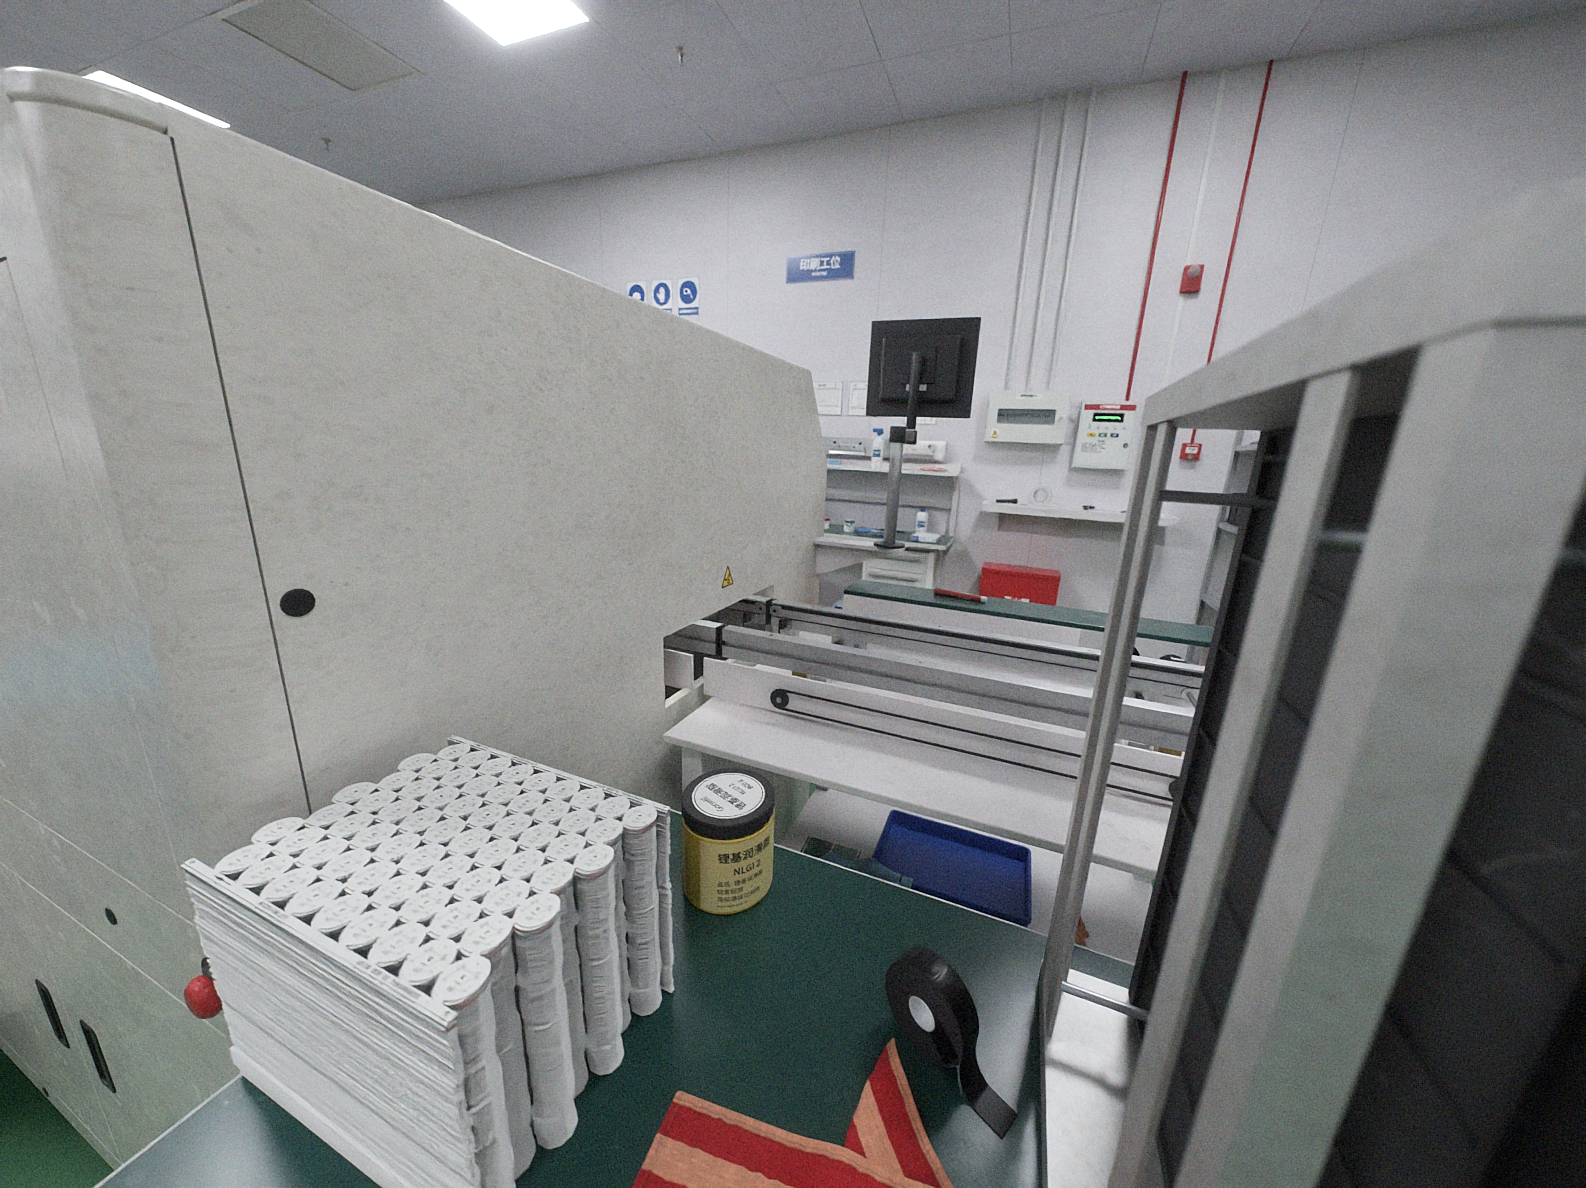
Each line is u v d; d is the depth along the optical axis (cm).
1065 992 46.9
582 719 78.1
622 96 315.3
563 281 65.4
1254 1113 15.0
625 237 412.2
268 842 41.3
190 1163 38.5
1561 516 10.4
